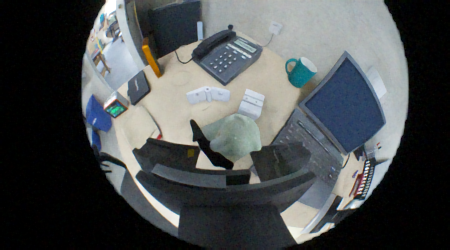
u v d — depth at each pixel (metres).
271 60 0.415
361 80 0.141
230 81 0.290
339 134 0.209
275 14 0.351
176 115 0.205
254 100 0.213
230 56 0.309
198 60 0.290
